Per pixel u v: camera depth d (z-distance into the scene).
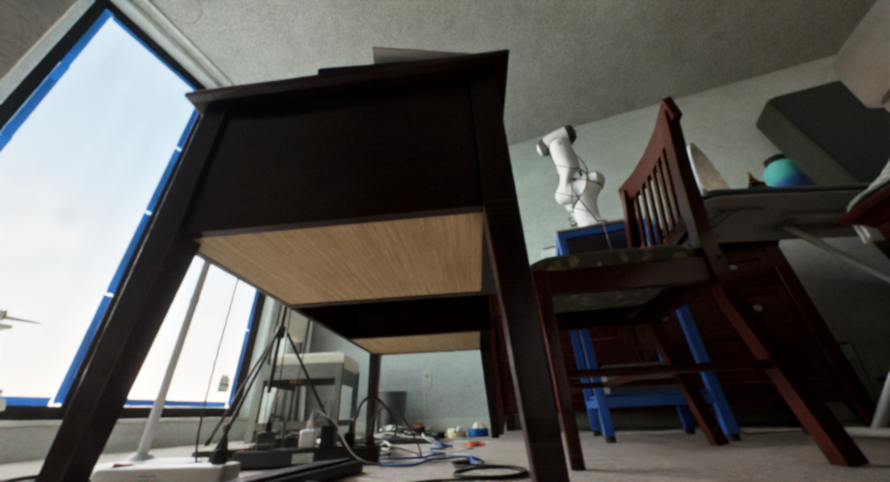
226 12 2.005
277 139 0.634
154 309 0.499
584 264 0.765
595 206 1.578
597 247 1.552
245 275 0.718
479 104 0.602
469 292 0.868
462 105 0.620
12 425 1.219
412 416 2.291
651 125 2.654
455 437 1.561
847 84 0.346
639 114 2.739
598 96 2.637
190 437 1.805
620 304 1.050
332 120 0.642
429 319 1.311
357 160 0.583
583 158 2.737
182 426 1.777
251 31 2.108
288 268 0.693
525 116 2.790
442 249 0.639
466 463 0.714
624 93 2.621
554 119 2.830
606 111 2.773
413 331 1.296
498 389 1.746
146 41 2.060
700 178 1.183
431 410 2.264
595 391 1.115
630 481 0.487
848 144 1.848
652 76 2.495
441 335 1.325
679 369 0.638
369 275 0.743
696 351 1.078
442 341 1.434
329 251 0.630
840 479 0.449
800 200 1.123
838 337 1.717
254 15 2.026
